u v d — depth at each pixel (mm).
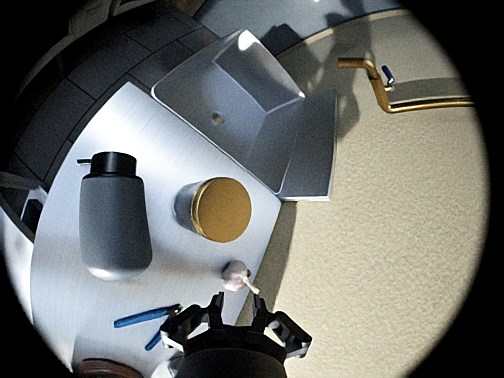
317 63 666
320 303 207
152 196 208
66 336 70
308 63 749
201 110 470
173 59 964
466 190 80
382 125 267
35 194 343
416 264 126
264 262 334
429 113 166
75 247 129
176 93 414
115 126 171
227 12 927
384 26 360
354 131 324
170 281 213
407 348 59
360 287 177
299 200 347
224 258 278
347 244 231
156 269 202
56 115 463
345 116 366
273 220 364
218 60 485
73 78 486
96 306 131
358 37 508
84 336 96
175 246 225
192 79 446
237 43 400
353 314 159
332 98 411
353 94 376
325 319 184
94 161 118
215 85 503
